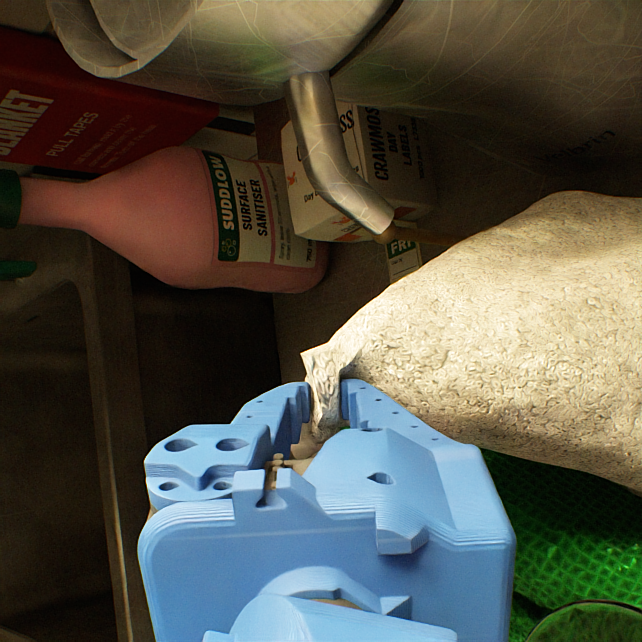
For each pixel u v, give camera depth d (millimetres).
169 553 128
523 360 231
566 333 236
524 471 358
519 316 235
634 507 347
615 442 250
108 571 1467
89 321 887
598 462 260
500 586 133
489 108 311
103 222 457
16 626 1251
